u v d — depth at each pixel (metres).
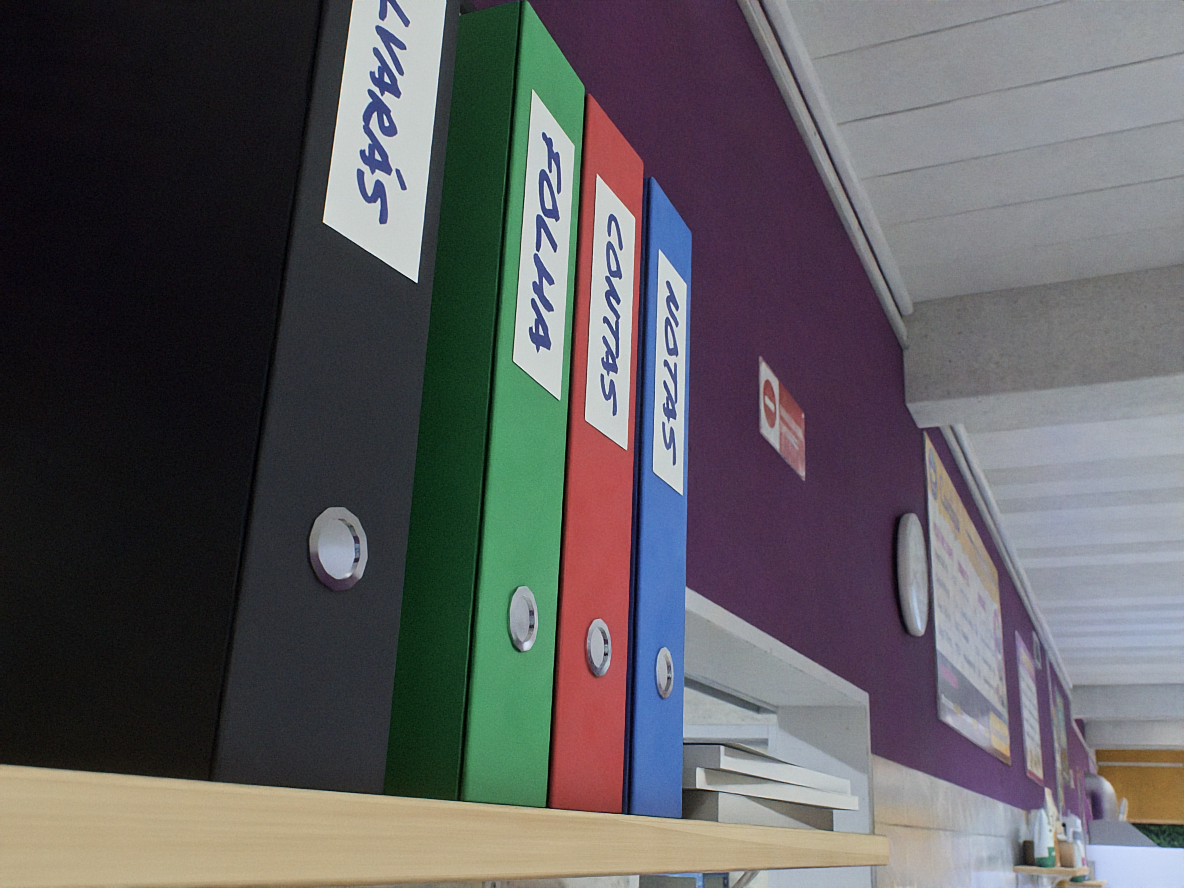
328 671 0.287
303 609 0.282
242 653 0.264
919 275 2.650
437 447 0.381
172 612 0.276
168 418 0.300
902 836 2.145
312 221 0.303
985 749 3.498
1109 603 6.019
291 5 0.328
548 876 0.342
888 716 2.151
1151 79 1.941
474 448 0.375
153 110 0.349
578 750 0.412
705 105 1.440
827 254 2.046
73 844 0.189
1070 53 1.888
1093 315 2.590
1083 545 4.905
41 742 0.286
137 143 0.348
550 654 0.400
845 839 0.684
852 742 1.950
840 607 1.867
